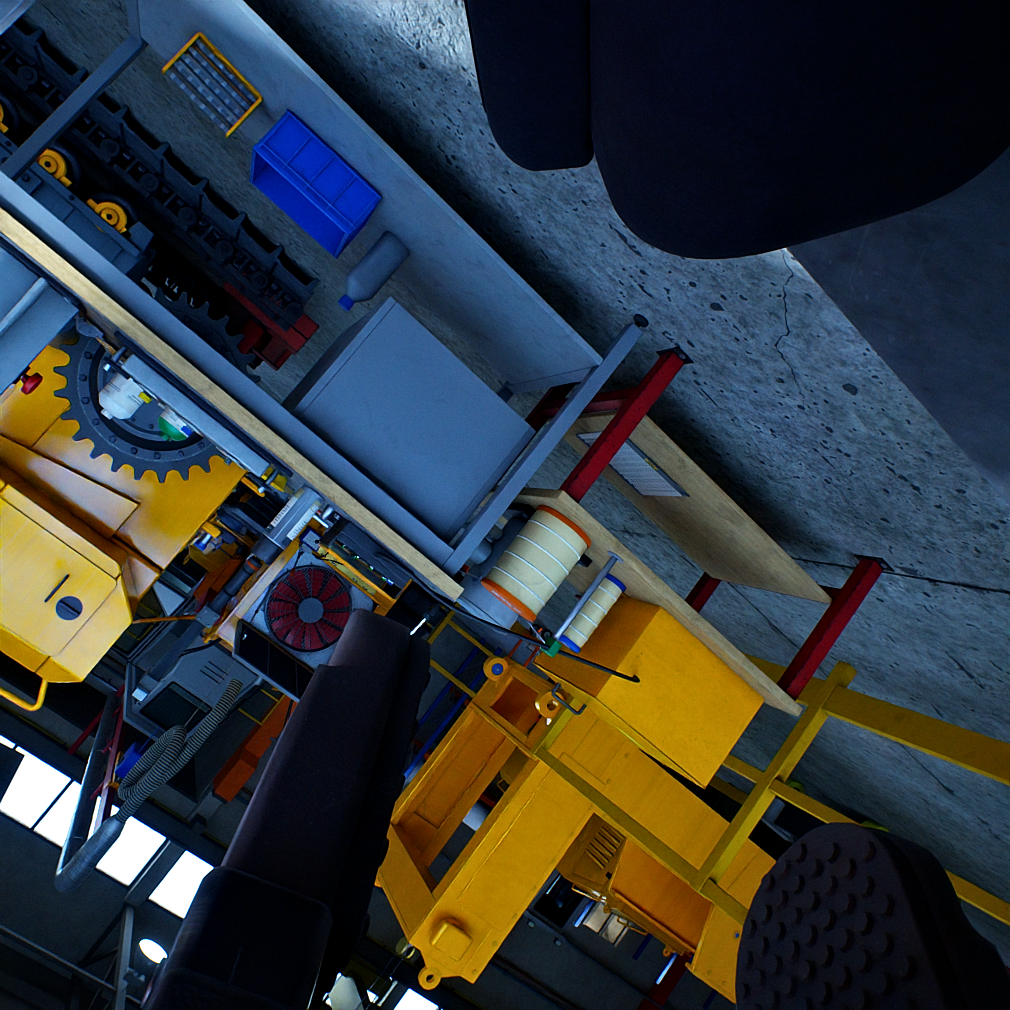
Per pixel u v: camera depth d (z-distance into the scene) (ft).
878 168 0.389
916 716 10.187
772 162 0.370
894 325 0.710
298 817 0.261
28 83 11.786
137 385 6.893
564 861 43.021
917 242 0.620
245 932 0.223
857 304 0.719
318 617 29.328
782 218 0.407
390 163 6.551
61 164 11.778
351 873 0.256
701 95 0.349
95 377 12.196
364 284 7.610
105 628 12.156
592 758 16.838
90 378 12.352
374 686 0.318
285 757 0.278
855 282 0.698
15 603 11.715
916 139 0.375
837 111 0.348
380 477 6.812
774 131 0.354
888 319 0.709
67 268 5.711
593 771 16.862
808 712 11.486
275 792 0.265
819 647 8.101
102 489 13.514
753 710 8.212
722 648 7.647
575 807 16.747
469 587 7.994
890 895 0.363
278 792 0.265
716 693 8.061
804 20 0.323
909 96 0.349
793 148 0.363
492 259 6.796
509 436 7.153
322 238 7.708
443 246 7.201
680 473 8.029
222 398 6.084
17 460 13.096
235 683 32.169
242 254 12.867
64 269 5.705
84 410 12.444
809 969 0.387
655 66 0.352
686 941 22.490
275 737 57.719
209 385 6.050
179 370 5.979
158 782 30.580
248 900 0.230
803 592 8.554
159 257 18.034
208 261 13.305
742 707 8.168
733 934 18.439
